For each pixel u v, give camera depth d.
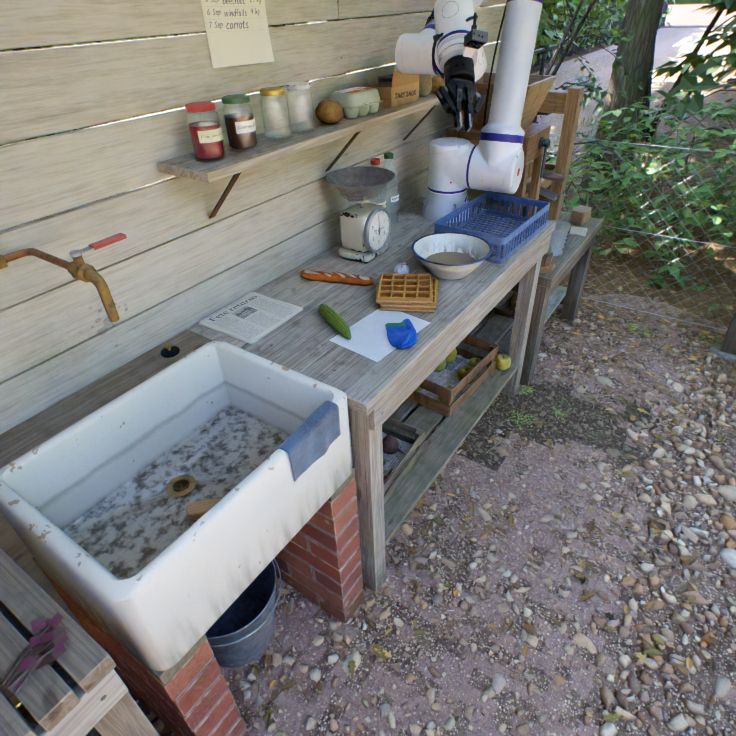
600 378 2.598
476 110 1.274
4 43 0.914
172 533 1.125
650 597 1.686
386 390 1.221
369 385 1.219
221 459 1.301
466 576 1.756
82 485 1.141
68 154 1.059
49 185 1.048
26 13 0.927
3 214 0.997
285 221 1.654
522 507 1.977
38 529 0.884
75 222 1.112
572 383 2.591
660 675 1.498
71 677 0.744
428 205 2.065
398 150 2.065
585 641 1.563
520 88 1.775
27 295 1.078
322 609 1.674
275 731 1.401
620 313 3.125
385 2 1.723
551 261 2.262
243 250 1.543
